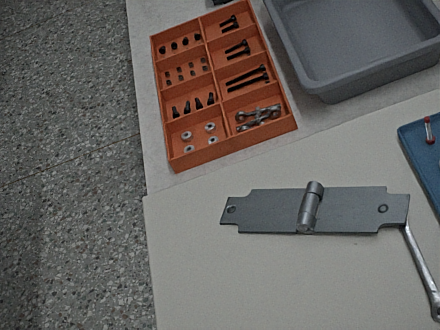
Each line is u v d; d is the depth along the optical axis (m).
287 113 0.767
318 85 0.717
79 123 2.225
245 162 0.714
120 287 1.712
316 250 0.612
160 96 0.834
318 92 0.721
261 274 0.615
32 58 2.609
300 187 0.667
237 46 0.874
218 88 0.808
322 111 0.757
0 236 1.989
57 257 1.855
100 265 1.784
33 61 2.591
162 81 0.884
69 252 1.852
